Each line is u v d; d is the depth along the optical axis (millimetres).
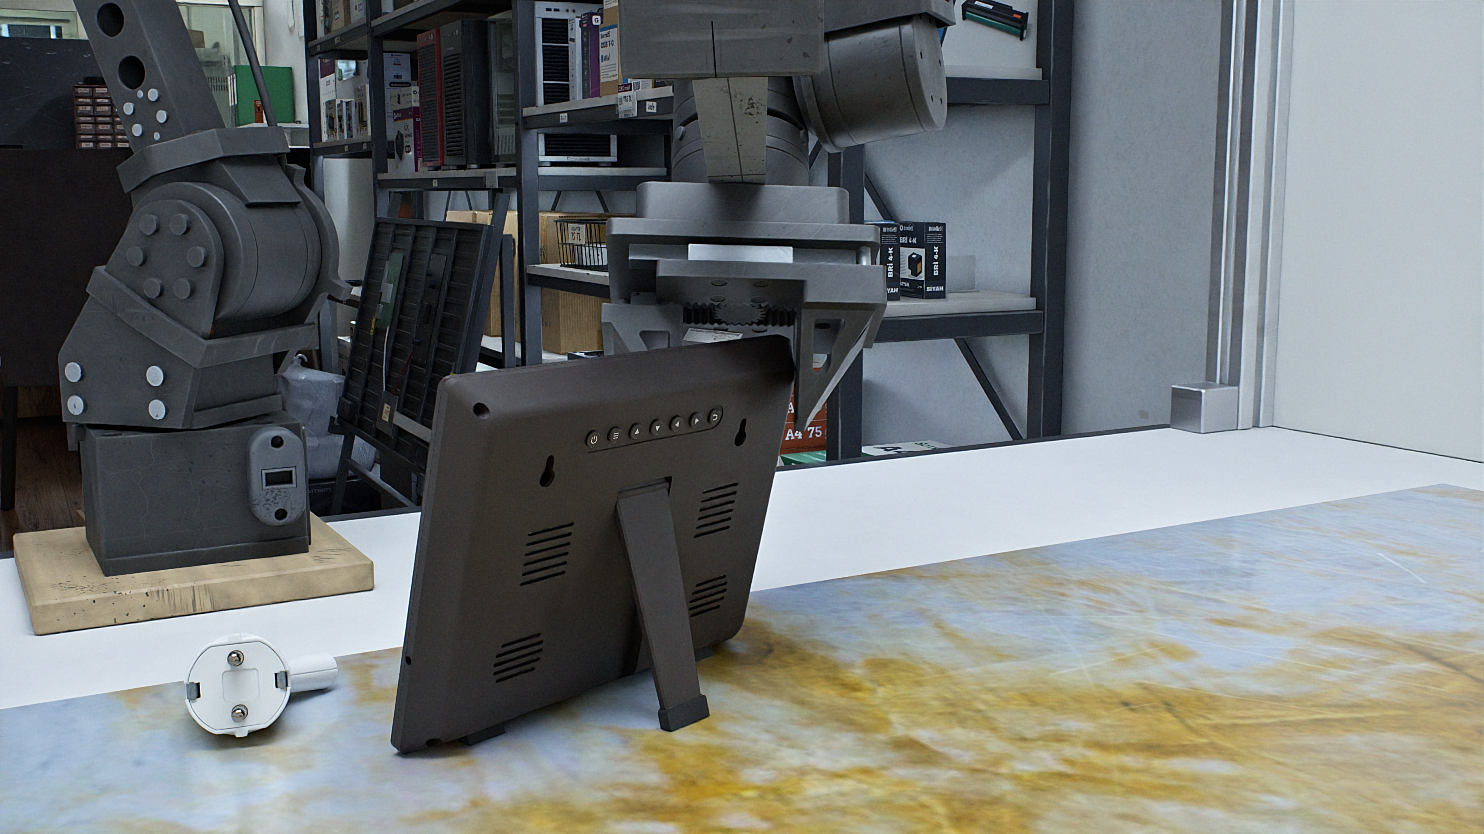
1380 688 574
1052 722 539
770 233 562
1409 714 545
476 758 507
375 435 3809
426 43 3984
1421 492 939
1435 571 747
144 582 681
